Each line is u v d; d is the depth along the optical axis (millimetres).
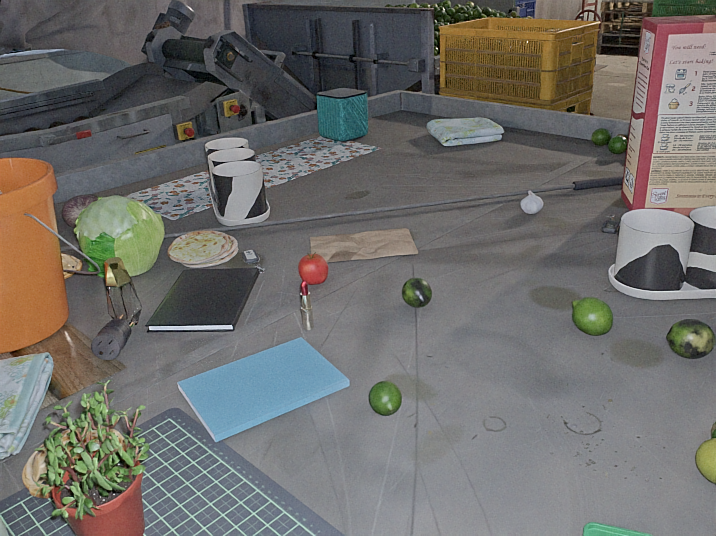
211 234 1437
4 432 857
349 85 3970
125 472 698
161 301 1245
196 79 3521
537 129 2175
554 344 1045
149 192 1821
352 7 3708
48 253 1098
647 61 1388
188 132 2856
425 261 1340
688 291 1135
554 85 2780
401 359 1030
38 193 1038
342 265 1344
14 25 3733
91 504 609
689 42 1323
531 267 1291
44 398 984
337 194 1730
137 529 722
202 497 787
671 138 1410
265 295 1245
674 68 1348
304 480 807
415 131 2262
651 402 905
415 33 3510
